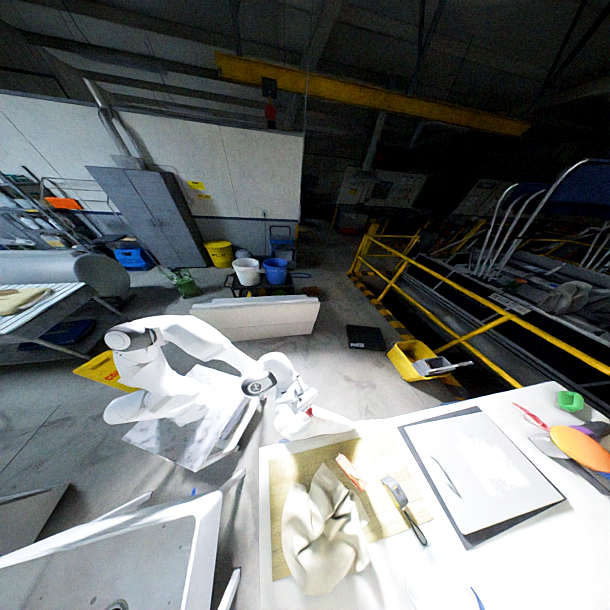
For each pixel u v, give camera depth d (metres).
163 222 2.483
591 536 0.498
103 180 2.002
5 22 3.407
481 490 0.547
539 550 0.472
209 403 0.792
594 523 0.519
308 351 1.880
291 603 0.387
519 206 2.141
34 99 1.723
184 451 0.664
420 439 0.647
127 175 2.001
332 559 0.420
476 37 3.075
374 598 0.399
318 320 2.312
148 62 2.599
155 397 0.512
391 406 1.473
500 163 9.179
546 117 5.410
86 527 0.578
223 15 2.964
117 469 1.049
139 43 3.659
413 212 8.769
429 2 2.573
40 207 2.180
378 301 2.625
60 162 2.107
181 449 0.668
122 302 2.203
